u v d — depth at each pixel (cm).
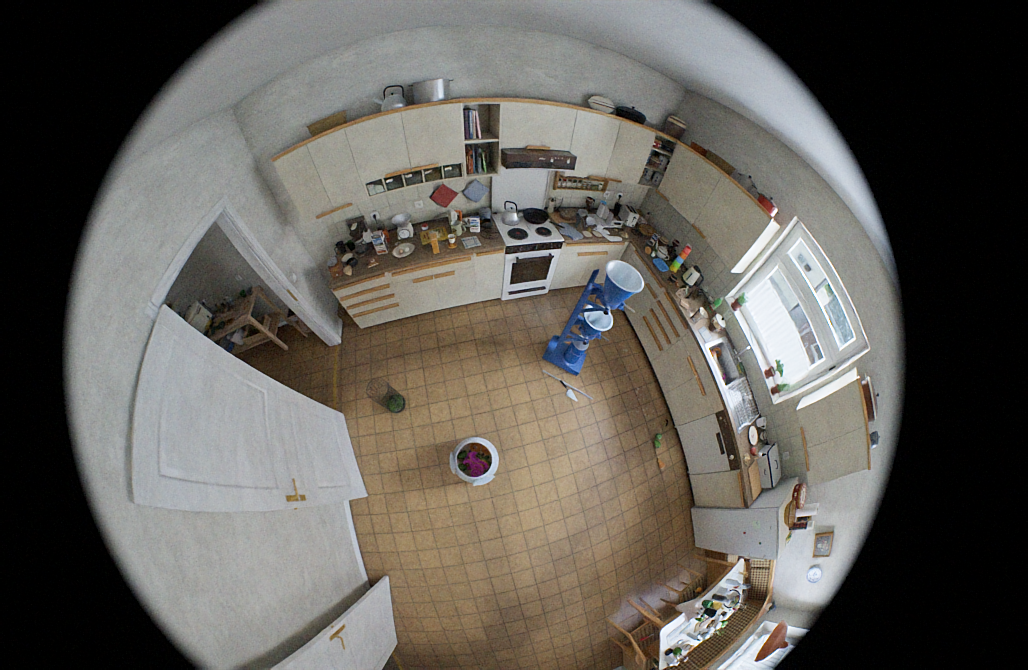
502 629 130.8
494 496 193.6
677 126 105.8
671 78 64.2
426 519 183.6
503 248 202.5
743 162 71.9
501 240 203.4
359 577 143.4
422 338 261.3
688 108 86.3
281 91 50.5
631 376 240.2
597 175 164.8
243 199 90.7
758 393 128.1
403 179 145.4
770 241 84.1
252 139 70.7
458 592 151.5
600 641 110.9
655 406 224.4
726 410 133.1
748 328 141.9
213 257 134.8
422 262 195.7
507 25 50.2
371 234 180.7
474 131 125.1
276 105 58.7
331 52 41.9
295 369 245.8
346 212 178.1
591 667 90.8
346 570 133.0
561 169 146.6
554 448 211.1
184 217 41.8
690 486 180.9
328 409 195.4
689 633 53.8
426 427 220.6
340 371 244.9
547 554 167.8
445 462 206.9
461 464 195.4
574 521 180.4
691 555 143.3
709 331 164.4
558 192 211.9
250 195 97.3
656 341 217.2
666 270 192.6
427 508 188.2
